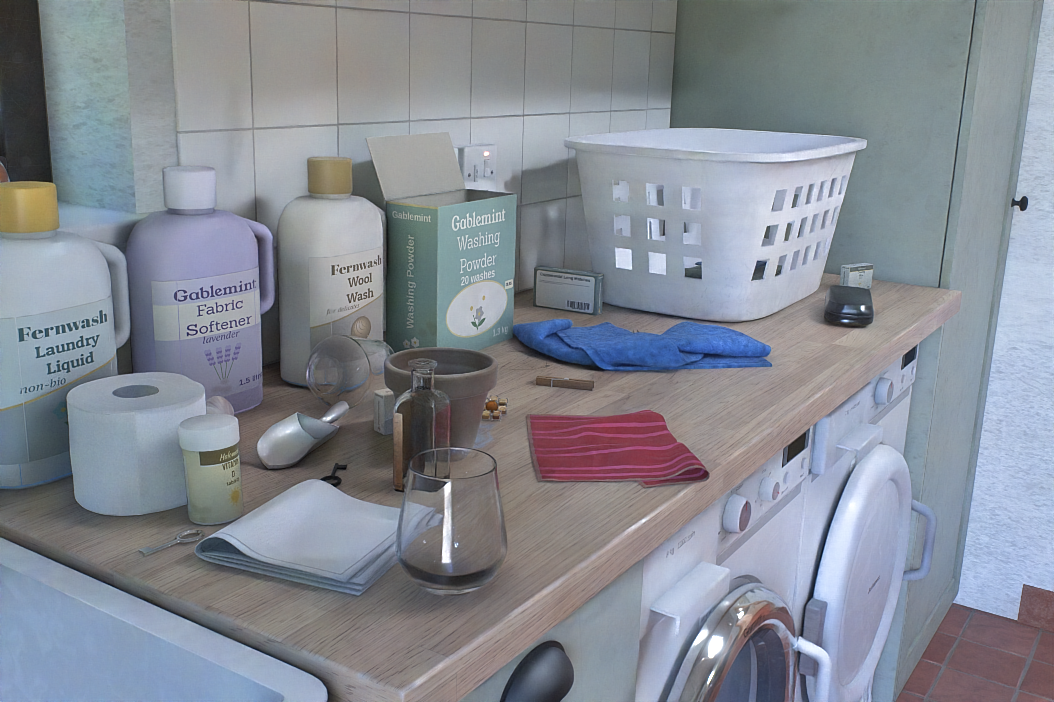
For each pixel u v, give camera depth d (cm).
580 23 191.3
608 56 201.4
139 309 113.8
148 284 112.1
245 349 120.3
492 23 169.6
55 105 125.2
